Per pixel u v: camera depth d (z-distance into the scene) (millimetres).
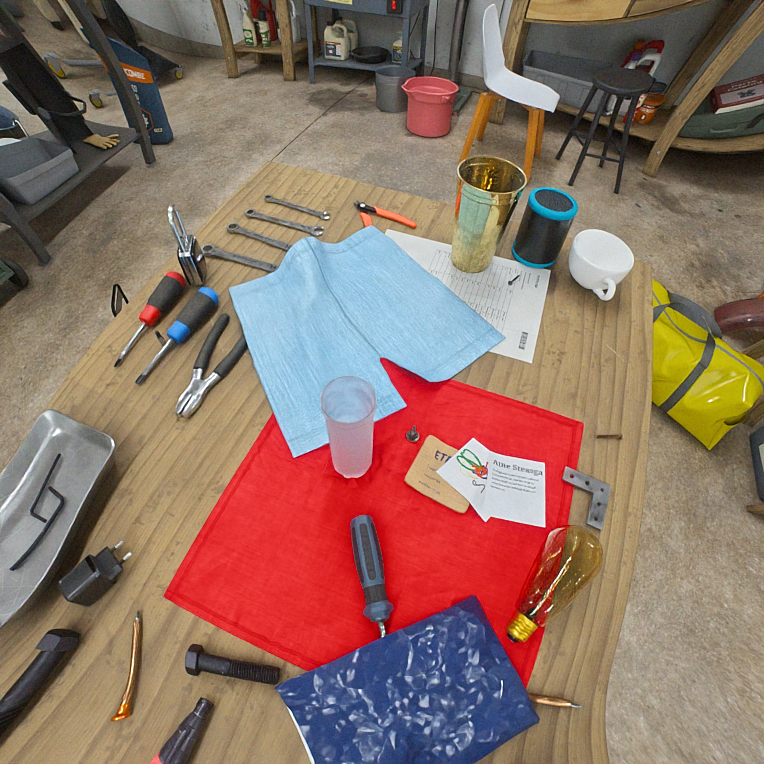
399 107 2756
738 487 1414
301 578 459
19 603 414
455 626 423
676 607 1197
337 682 392
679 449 1501
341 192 831
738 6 2377
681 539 1318
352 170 2380
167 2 3407
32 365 1635
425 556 474
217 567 462
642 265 747
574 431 562
